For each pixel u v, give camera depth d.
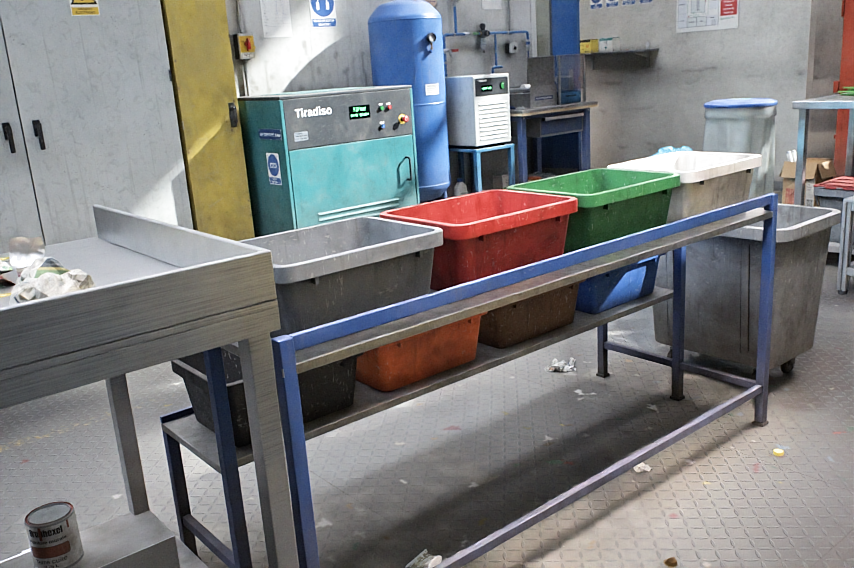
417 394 2.110
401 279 1.629
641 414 2.797
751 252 2.748
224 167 4.703
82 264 1.611
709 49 6.967
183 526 2.074
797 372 3.060
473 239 1.731
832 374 3.020
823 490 2.252
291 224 4.682
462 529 2.183
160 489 2.508
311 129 4.639
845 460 2.403
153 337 1.146
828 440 2.529
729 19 6.766
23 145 3.983
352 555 2.100
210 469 2.614
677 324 2.814
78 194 4.187
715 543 2.046
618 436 2.649
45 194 4.085
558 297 2.461
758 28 6.598
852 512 2.139
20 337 1.032
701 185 2.265
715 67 6.962
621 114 7.815
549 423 2.777
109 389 1.936
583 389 3.038
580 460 2.510
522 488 2.370
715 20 6.863
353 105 4.795
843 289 3.927
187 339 1.180
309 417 1.953
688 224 2.186
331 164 4.764
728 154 2.505
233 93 4.663
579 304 2.646
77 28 4.052
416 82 5.317
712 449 2.522
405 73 5.297
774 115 6.656
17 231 4.030
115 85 4.215
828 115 6.729
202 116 4.567
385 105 4.943
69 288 1.193
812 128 6.588
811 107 4.232
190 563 1.802
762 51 6.615
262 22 5.108
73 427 3.010
